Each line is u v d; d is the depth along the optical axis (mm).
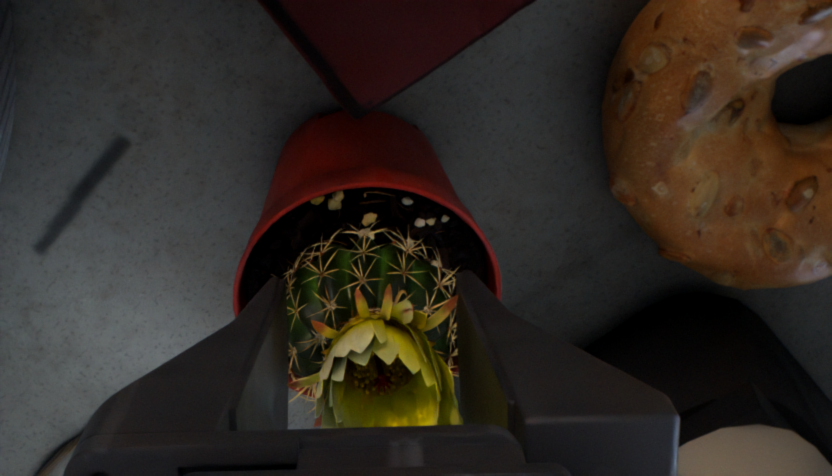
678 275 360
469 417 252
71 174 341
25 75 325
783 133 325
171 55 322
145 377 220
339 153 303
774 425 319
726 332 345
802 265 325
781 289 363
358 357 250
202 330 371
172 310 367
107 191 344
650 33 301
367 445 194
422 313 257
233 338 236
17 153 338
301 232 296
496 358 221
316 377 265
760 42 294
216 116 332
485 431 193
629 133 309
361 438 194
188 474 186
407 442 194
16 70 324
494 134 335
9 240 353
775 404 328
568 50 322
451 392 252
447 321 288
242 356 227
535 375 212
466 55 322
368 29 264
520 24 318
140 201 346
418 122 333
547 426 197
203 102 330
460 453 190
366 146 305
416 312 258
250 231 352
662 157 308
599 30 319
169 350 375
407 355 250
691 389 333
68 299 364
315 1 261
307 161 307
